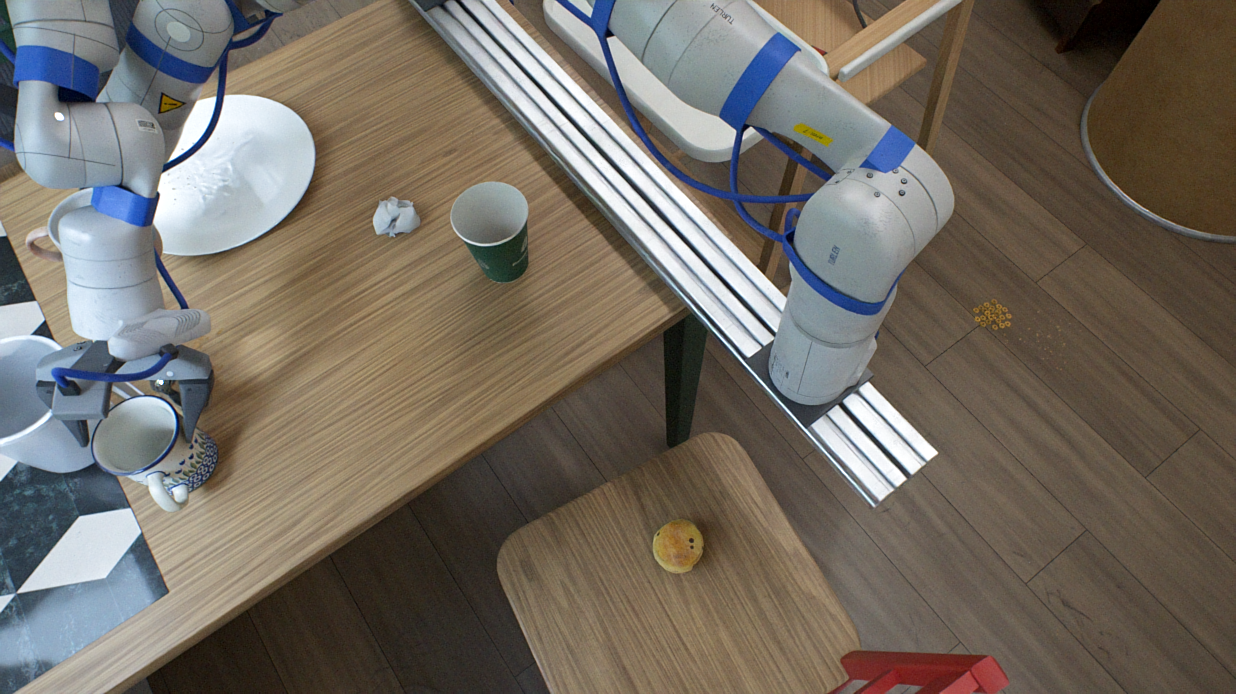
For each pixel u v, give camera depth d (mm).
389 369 952
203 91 1154
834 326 707
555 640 1092
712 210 1569
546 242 1027
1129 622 1516
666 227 985
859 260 603
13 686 803
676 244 973
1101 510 1611
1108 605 1530
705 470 1194
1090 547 1579
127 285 712
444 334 971
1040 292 1835
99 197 691
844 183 603
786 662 1074
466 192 931
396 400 934
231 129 1112
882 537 1596
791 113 634
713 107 645
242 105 1120
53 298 1005
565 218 1043
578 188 1064
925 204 598
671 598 1113
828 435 861
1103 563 1565
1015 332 1791
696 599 1112
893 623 1524
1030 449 1670
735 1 617
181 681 1504
